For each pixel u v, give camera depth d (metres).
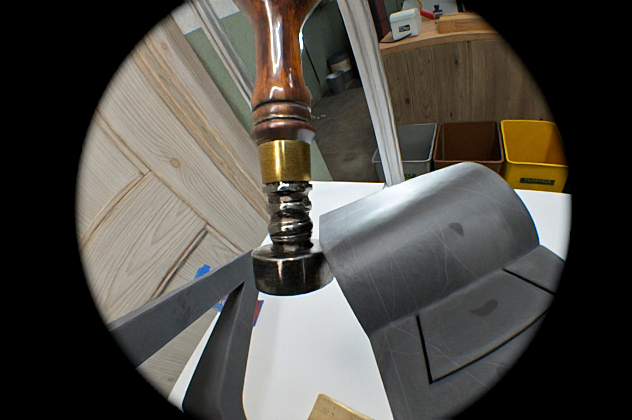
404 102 1.145
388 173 0.288
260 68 0.076
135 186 0.350
